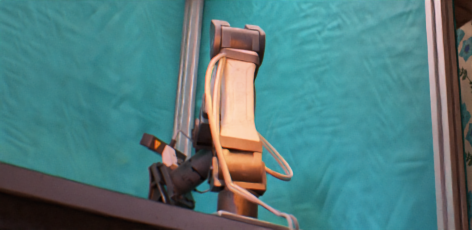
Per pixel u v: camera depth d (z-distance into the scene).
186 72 2.160
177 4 2.268
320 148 1.742
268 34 2.022
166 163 1.613
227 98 1.276
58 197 0.833
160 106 2.109
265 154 1.870
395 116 1.613
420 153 1.536
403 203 1.522
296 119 1.830
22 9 1.874
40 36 1.892
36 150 1.788
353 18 1.807
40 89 1.848
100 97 1.972
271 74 1.953
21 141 1.765
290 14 1.983
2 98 1.761
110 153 1.943
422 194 1.498
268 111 1.915
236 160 1.194
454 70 1.525
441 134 1.467
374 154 1.622
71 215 0.849
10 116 1.762
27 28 1.869
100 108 1.962
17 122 1.771
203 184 2.008
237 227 1.011
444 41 1.532
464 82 2.340
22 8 1.875
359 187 1.621
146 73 2.106
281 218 1.753
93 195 0.868
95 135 1.925
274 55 1.969
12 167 0.803
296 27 1.946
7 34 1.822
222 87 1.331
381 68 1.689
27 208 0.811
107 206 0.877
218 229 0.987
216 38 1.351
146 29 2.152
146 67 2.112
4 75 1.783
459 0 6.192
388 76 1.665
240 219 1.034
